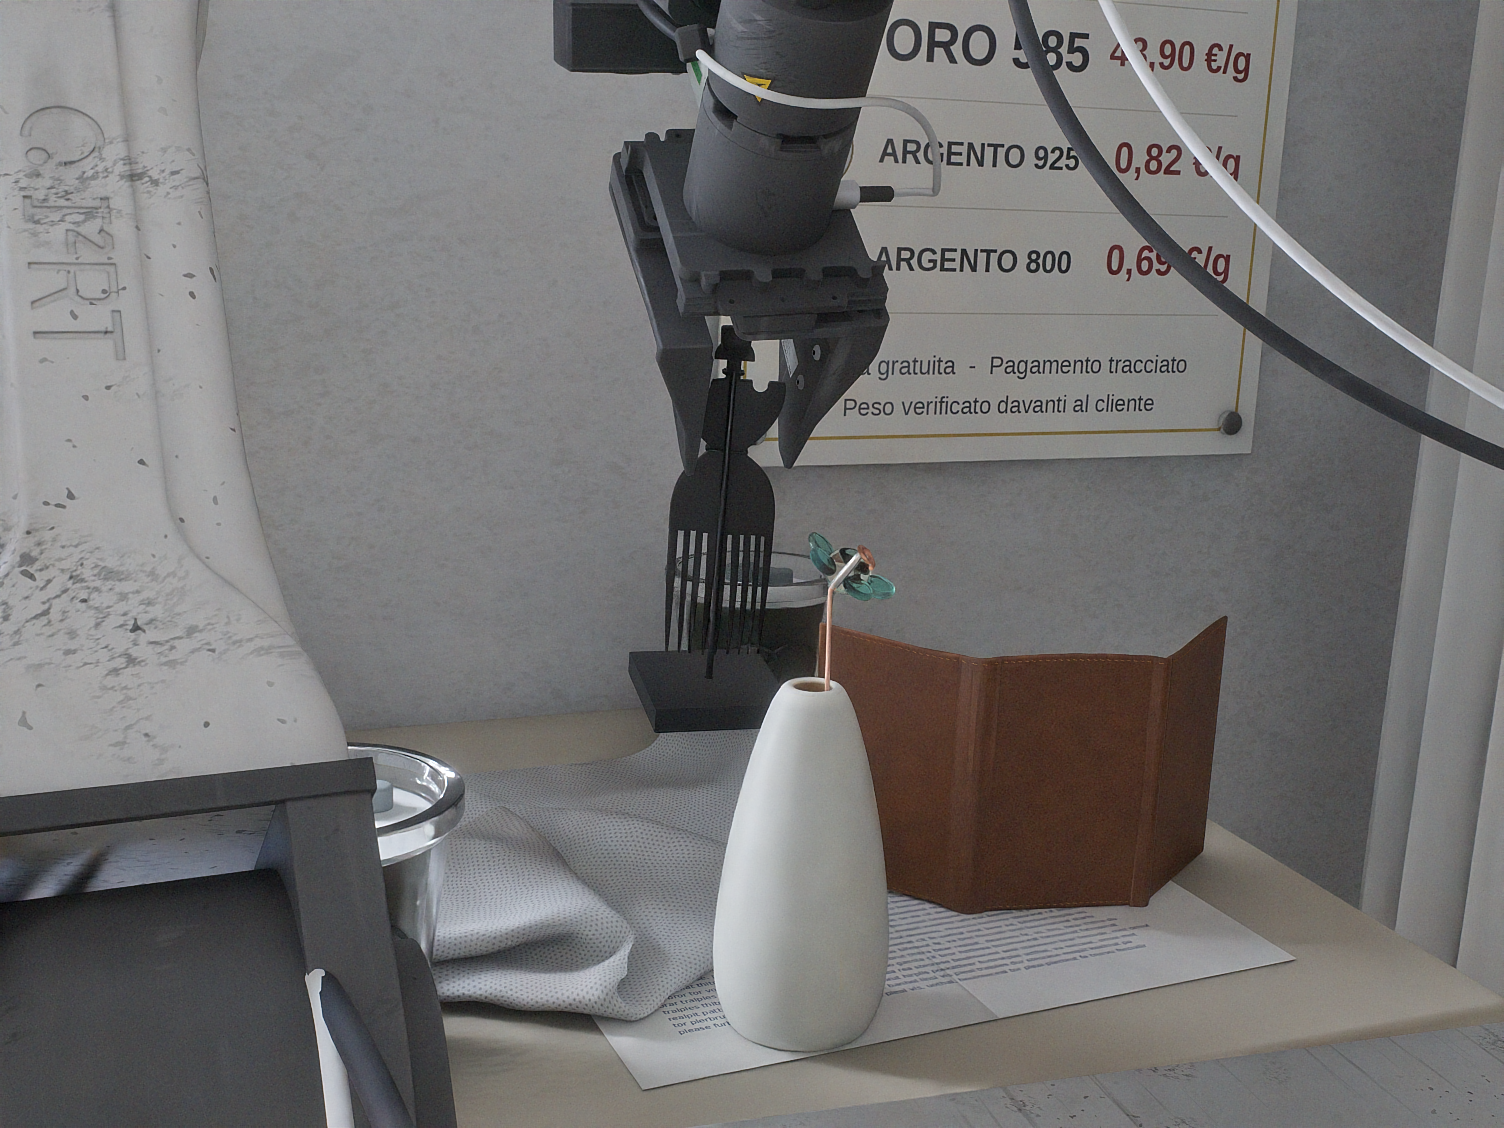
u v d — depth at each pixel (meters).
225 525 0.255
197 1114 0.214
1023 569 1.011
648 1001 0.579
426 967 0.248
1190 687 0.690
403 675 0.888
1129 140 0.953
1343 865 1.156
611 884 0.651
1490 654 0.821
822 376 0.655
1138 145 0.956
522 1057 0.552
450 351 0.859
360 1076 0.197
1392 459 1.092
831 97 0.571
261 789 0.233
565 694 0.923
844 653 0.677
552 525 0.899
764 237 0.617
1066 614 1.029
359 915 0.231
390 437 0.858
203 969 0.223
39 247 0.262
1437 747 0.846
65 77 0.278
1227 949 0.649
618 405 0.897
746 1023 0.561
